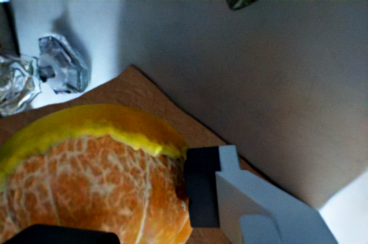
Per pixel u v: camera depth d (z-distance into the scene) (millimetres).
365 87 185
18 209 61
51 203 61
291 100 216
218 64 237
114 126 69
